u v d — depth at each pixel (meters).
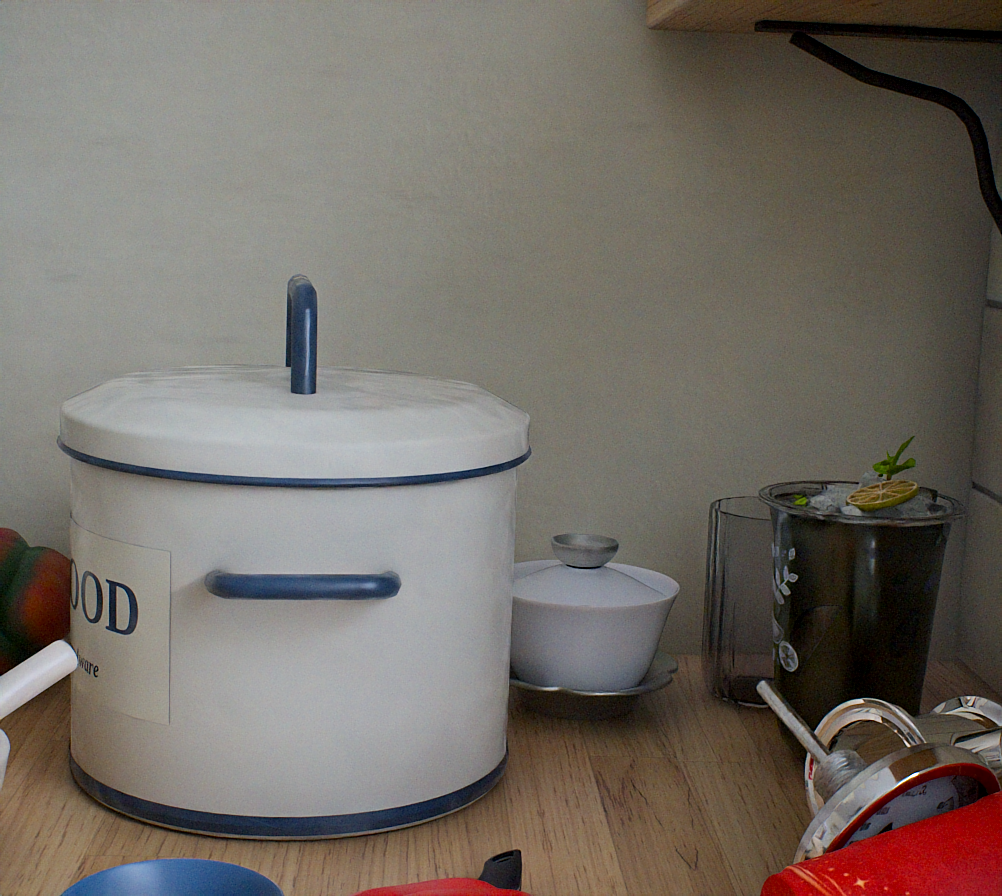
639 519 0.962
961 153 0.939
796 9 0.785
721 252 0.941
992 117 0.937
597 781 0.757
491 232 0.932
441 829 0.693
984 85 0.934
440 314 0.938
